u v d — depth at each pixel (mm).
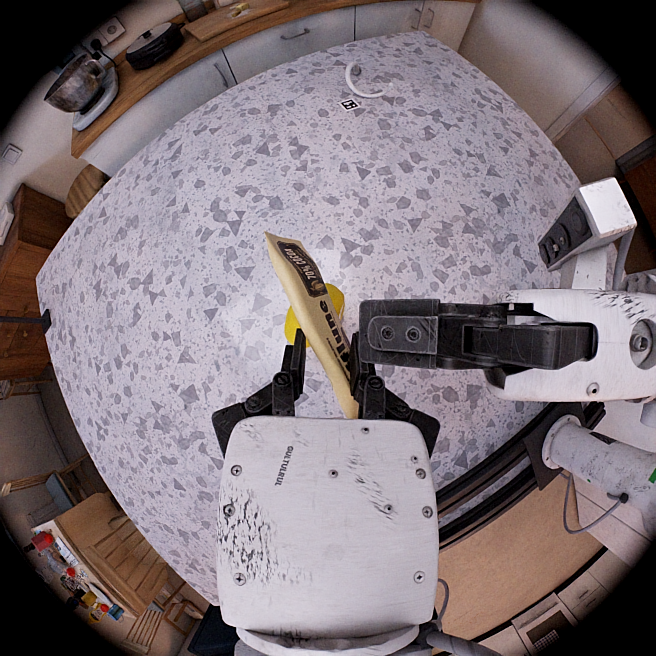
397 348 106
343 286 431
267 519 75
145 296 449
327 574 60
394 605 52
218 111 451
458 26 557
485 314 73
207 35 378
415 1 416
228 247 441
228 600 50
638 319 51
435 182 426
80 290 461
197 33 377
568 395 68
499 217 420
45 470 1082
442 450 418
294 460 96
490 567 1185
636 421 563
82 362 457
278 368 434
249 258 439
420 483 91
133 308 450
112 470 450
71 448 1350
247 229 440
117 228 457
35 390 1346
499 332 65
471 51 746
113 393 450
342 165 435
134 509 446
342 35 549
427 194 427
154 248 450
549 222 413
